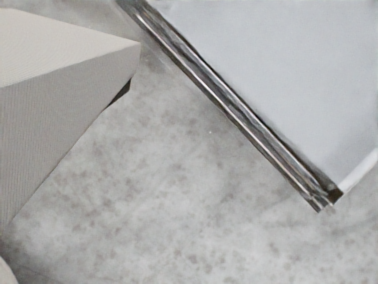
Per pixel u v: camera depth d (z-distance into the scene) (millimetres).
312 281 277
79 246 282
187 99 282
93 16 285
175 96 282
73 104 51
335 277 277
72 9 285
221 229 280
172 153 281
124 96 283
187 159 281
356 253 277
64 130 51
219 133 281
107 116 283
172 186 281
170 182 281
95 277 281
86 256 282
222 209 280
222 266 279
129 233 281
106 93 59
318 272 277
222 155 281
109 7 284
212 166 281
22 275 283
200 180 281
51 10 285
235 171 280
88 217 282
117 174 282
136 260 281
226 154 280
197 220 280
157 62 283
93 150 283
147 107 282
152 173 282
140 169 282
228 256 279
